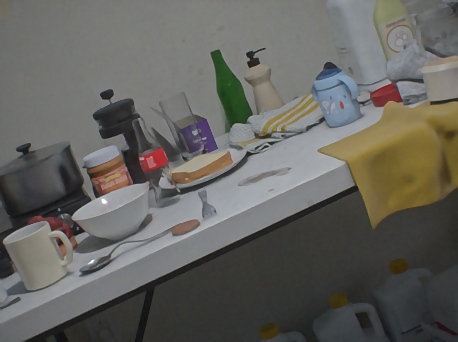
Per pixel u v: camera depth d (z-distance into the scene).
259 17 2.046
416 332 2.028
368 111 1.643
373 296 2.077
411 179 1.370
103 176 1.578
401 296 2.006
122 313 2.046
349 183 1.352
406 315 2.015
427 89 1.478
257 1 2.039
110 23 1.944
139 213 1.399
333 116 1.602
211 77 2.031
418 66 1.562
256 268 2.132
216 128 2.052
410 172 1.366
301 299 2.180
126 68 1.969
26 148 1.649
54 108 1.933
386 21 1.749
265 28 2.054
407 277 2.033
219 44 2.026
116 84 1.967
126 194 1.498
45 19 1.901
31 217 1.564
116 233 1.395
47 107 1.929
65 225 1.485
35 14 1.894
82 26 1.927
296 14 2.072
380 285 2.074
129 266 1.265
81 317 1.313
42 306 1.235
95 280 1.253
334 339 1.955
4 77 1.892
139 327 1.641
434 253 2.276
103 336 2.001
